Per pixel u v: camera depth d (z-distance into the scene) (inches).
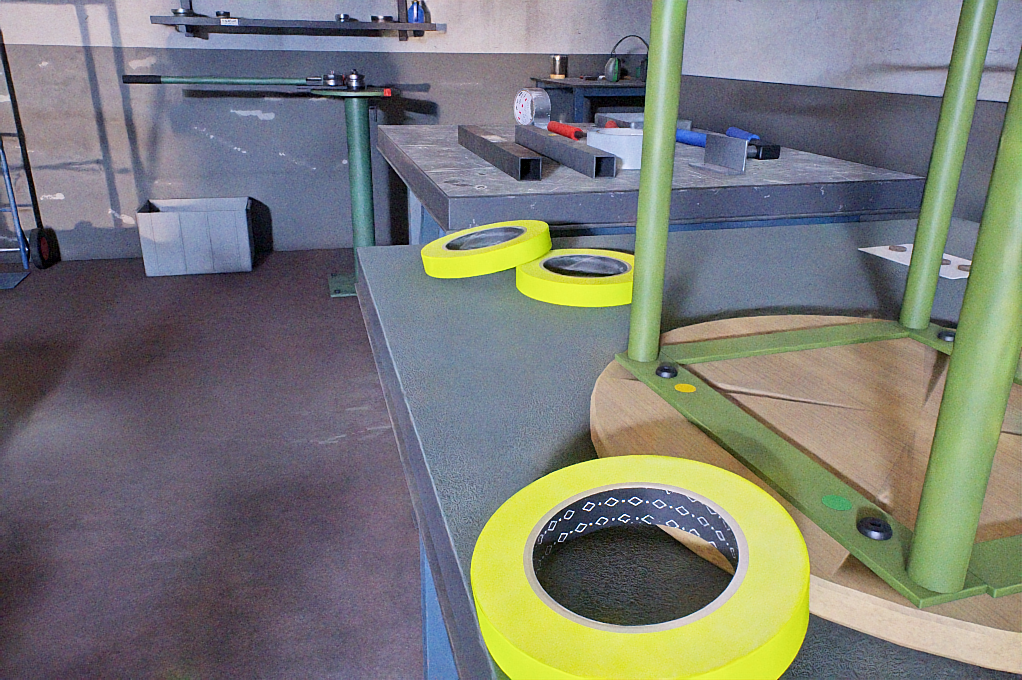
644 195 18.24
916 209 42.55
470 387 20.09
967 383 10.51
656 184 18.02
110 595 64.66
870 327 22.08
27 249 151.30
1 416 94.41
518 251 28.00
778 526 11.86
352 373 107.42
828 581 11.92
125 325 124.09
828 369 19.63
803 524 13.31
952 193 20.78
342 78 133.42
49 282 144.78
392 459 85.58
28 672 57.04
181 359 111.39
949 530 11.16
